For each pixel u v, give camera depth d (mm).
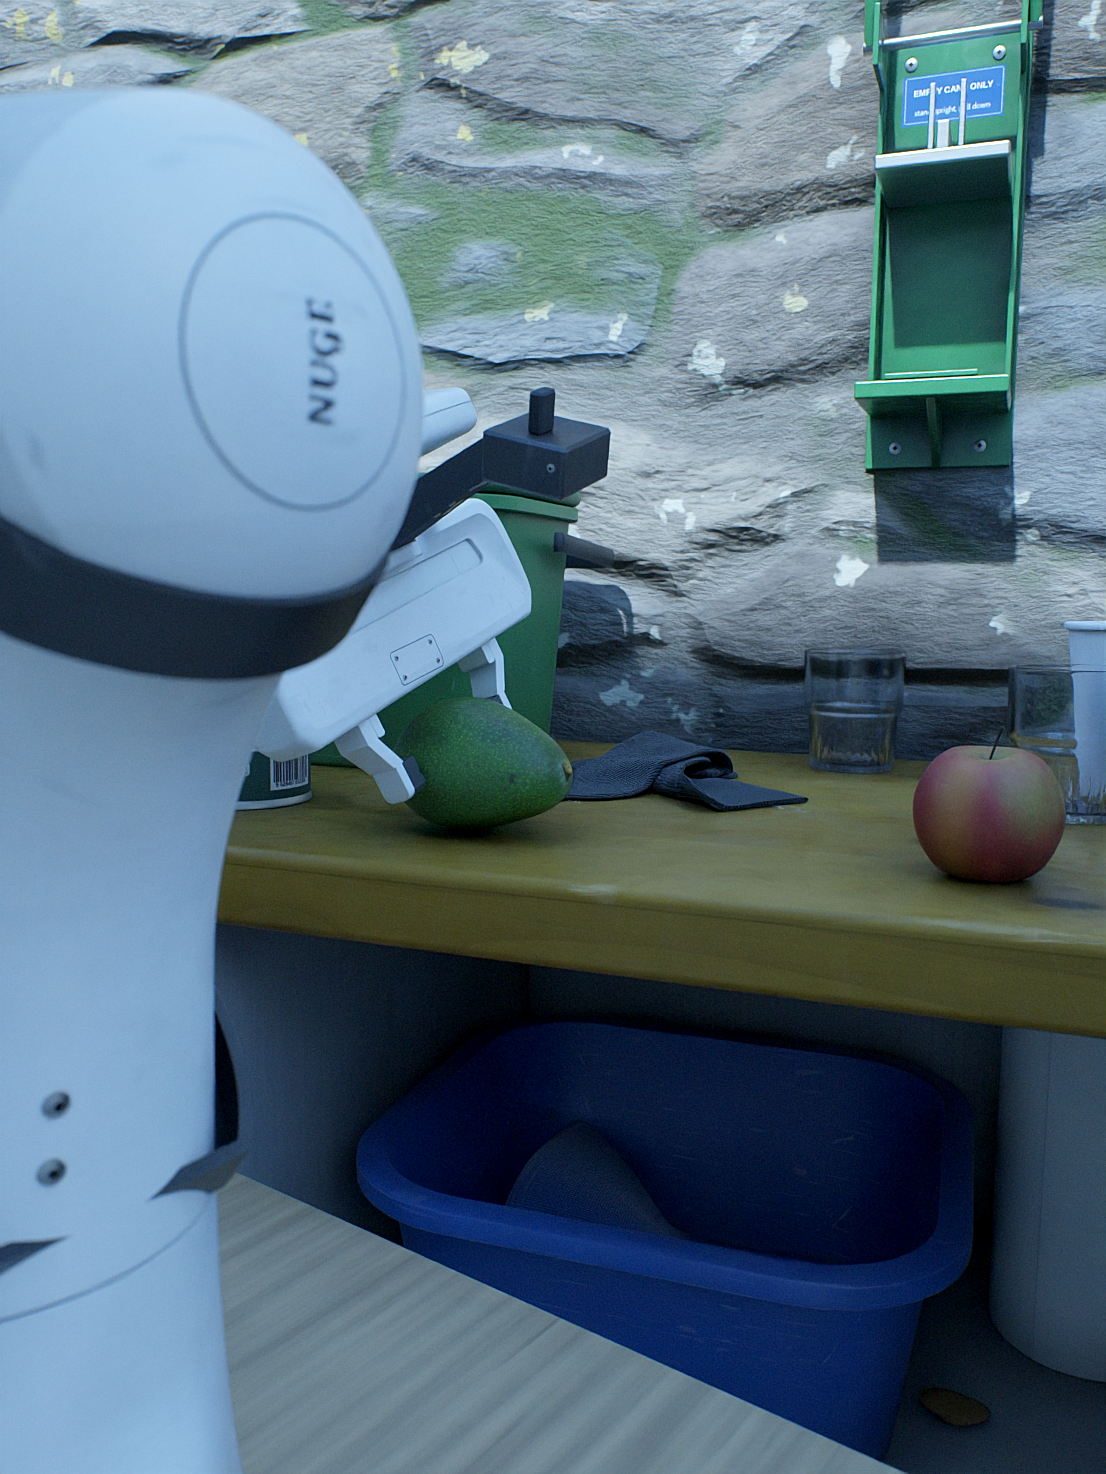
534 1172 765
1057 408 859
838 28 886
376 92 1024
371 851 572
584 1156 801
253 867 572
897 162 793
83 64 1129
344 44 1030
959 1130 752
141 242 182
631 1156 918
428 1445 414
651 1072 916
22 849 233
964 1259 617
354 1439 417
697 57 925
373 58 1022
